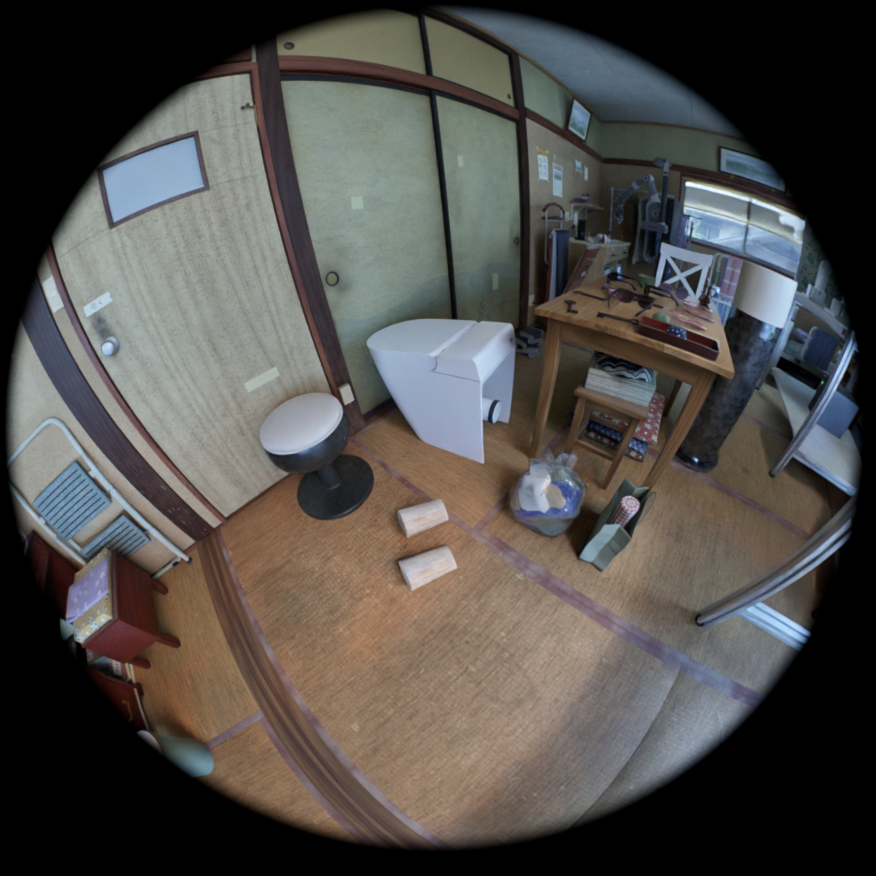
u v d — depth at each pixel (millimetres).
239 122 483
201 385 858
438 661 674
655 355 630
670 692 446
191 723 423
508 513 1052
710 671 437
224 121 446
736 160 1083
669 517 903
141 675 498
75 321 413
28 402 333
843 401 577
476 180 1314
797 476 821
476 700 572
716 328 664
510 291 2039
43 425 392
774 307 513
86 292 416
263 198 711
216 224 649
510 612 766
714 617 507
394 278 1330
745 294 601
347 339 1303
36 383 349
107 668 407
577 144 1746
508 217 1648
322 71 510
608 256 1965
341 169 865
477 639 715
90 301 439
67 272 332
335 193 910
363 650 709
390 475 1268
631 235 2621
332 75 558
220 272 743
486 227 1555
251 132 535
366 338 1379
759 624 372
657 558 794
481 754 446
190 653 631
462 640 717
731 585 619
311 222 914
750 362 675
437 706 568
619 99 1242
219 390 920
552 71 1051
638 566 792
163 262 581
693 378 574
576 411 966
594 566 830
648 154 1811
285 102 547
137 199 413
